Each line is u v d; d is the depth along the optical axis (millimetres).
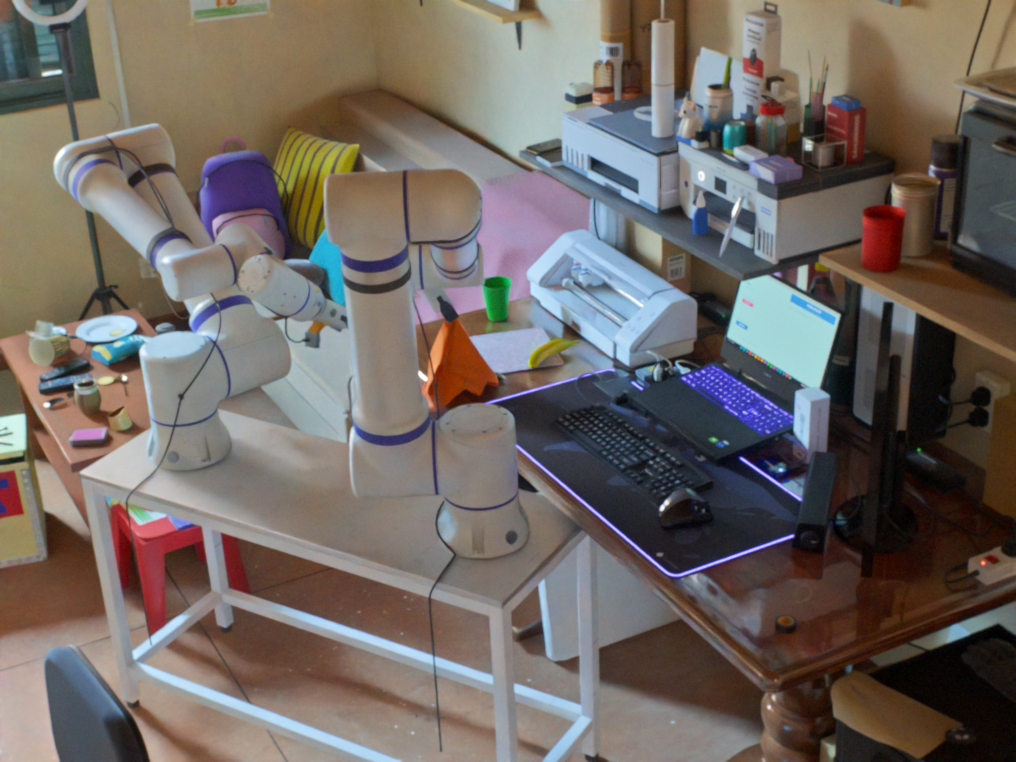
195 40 5708
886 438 2981
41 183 5659
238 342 3741
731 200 3506
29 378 4863
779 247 3408
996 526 3234
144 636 4346
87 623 4414
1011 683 3064
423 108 5767
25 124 5551
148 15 5595
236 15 5737
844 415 3676
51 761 3896
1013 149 2598
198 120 5832
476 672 3906
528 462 3565
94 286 5904
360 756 3649
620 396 3768
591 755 3780
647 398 3718
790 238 3412
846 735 3124
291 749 3891
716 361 3824
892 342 3461
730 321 3789
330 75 5998
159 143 3945
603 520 3323
